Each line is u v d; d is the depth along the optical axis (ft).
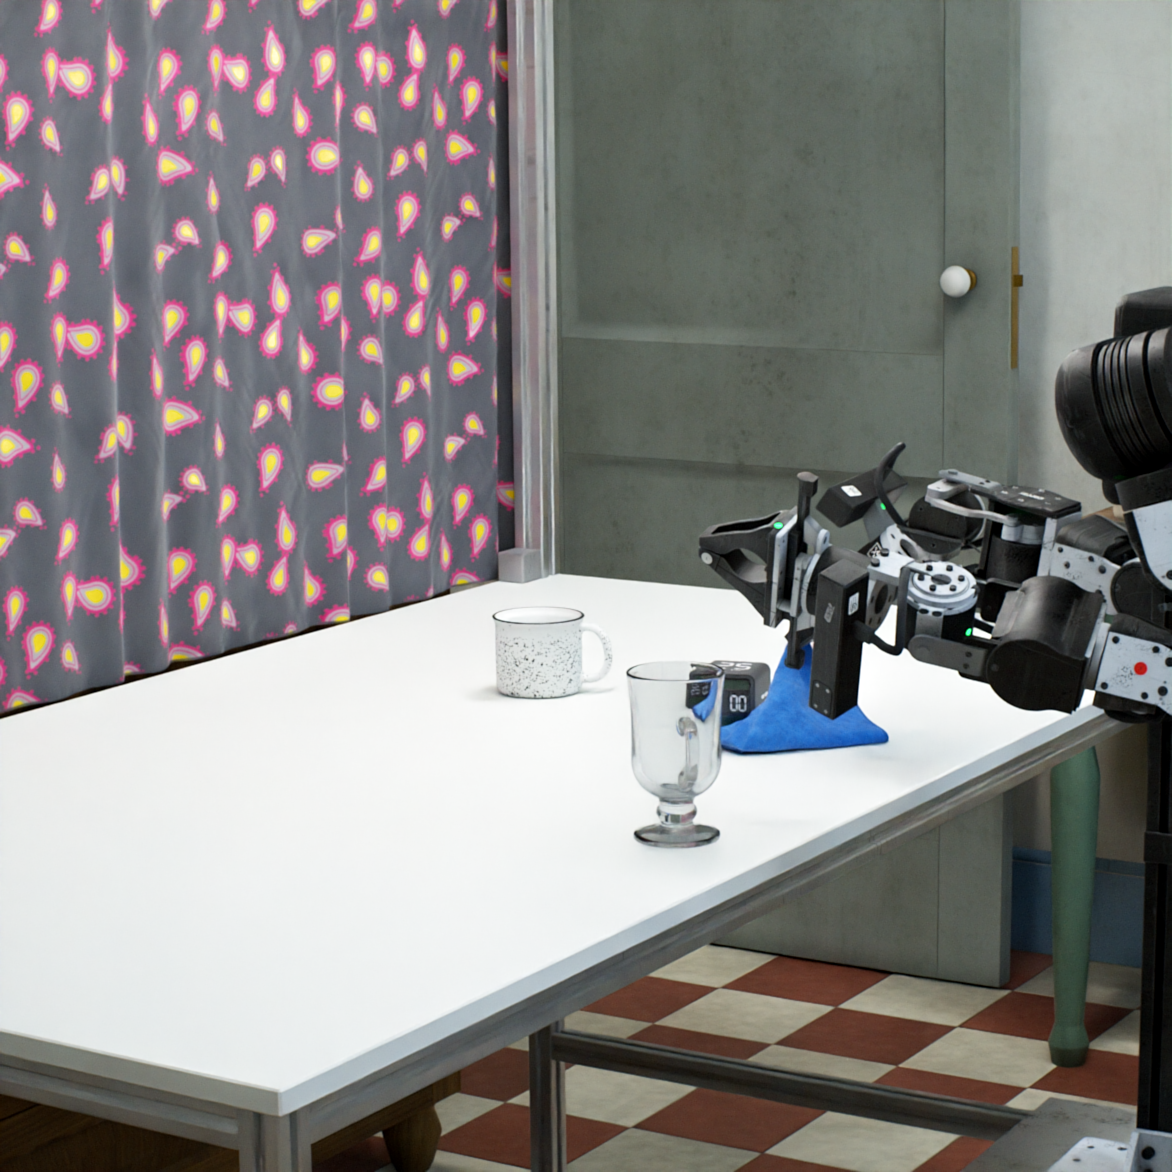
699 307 15.489
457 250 11.753
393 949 7.135
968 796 9.055
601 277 15.765
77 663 10.035
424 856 7.961
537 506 12.059
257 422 10.772
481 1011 6.785
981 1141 13.083
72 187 9.818
